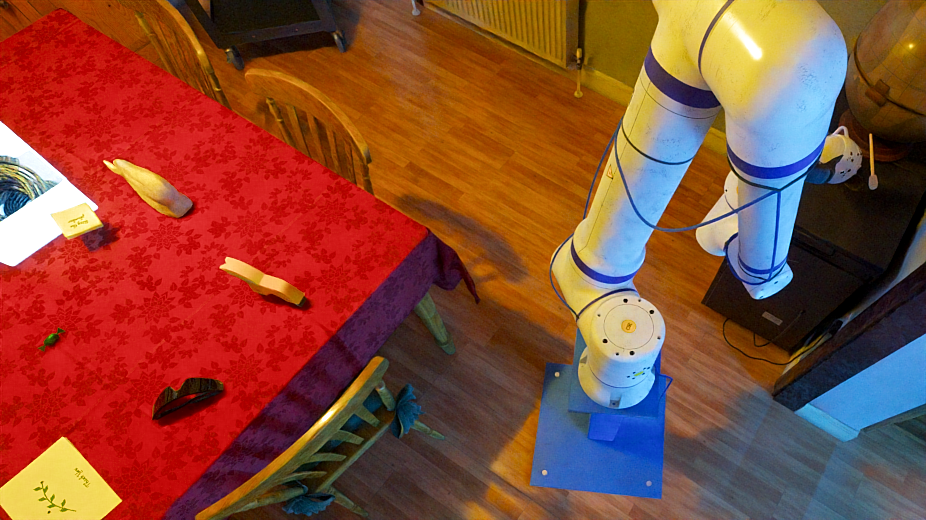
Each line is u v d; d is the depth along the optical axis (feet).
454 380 6.276
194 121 4.569
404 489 5.761
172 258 4.026
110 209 4.182
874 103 4.278
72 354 3.695
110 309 3.841
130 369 3.667
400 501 5.710
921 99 4.021
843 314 5.482
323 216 4.226
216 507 3.073
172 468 3.414
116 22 6.982
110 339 3.749
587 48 7.677
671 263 7.031
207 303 3.887
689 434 6.116
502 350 6.450
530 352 6.453
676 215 7.346
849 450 6.107
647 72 2.182
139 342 3.748
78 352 3.703
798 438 6.142
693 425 6.160
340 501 4.975
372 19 8.706
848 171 4.032
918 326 3.922
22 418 3.507
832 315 5.948
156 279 3.951
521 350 6.459
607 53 7.544
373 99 8.006
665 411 6.215
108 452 3.440
